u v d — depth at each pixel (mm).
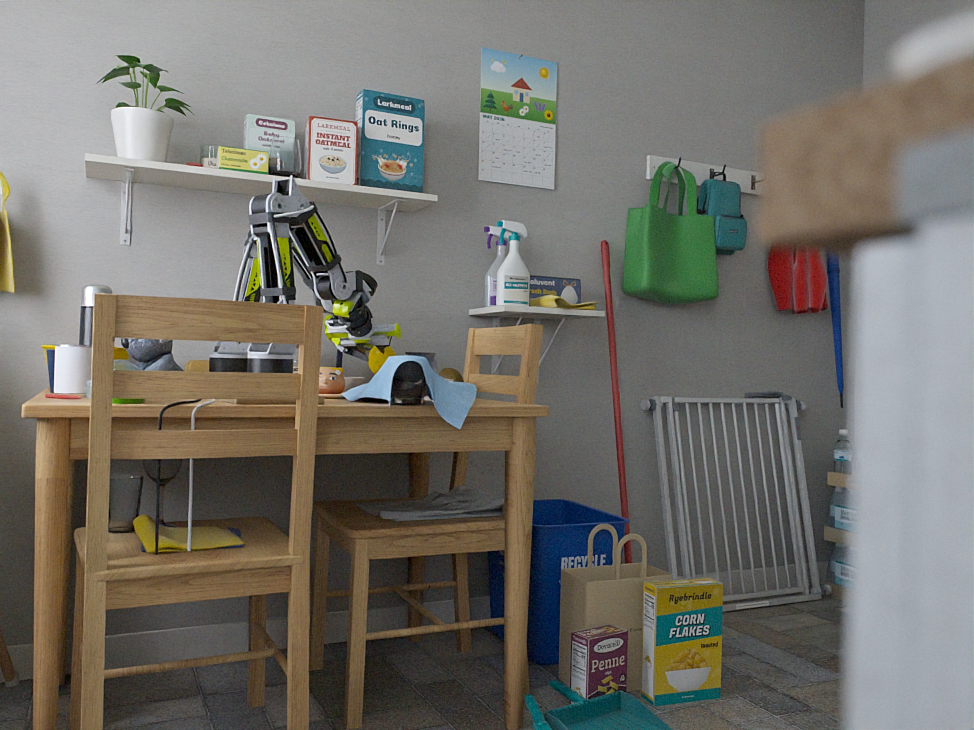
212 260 2339
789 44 3250
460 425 1782
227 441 1561
